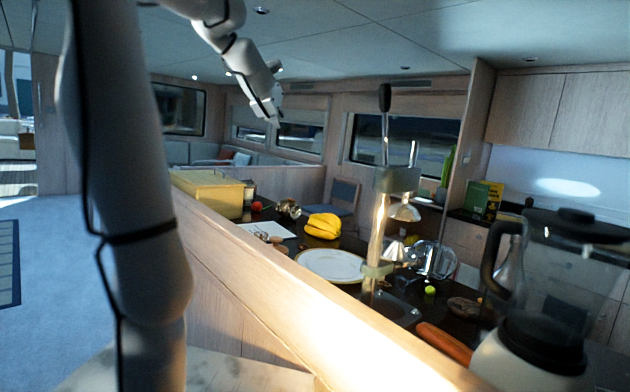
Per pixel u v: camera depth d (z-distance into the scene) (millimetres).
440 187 2510
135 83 320
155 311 374
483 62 1995
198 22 568
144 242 352
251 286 864
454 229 2087
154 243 359
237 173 3000
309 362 691
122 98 310
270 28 1823
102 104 302
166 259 371
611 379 669
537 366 496
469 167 2213
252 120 5003
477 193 2138
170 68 4063
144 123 331
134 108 320
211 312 1073
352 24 1597
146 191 343
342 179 3570
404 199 752
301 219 1556
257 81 661
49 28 2487
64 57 291
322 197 3879
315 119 3903
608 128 1768
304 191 3650
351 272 1018
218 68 3598
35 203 3933
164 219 365
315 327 671
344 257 1122
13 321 1863
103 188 325
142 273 357
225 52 612
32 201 3994
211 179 1447
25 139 5721
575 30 1354
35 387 1458
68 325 1881
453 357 665
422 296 931
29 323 1862
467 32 1526
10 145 6156
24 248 2757
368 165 3436
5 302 2016
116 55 302
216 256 1024
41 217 3503
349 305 613
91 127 304
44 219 3455
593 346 779
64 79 294
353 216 3435
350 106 3406
